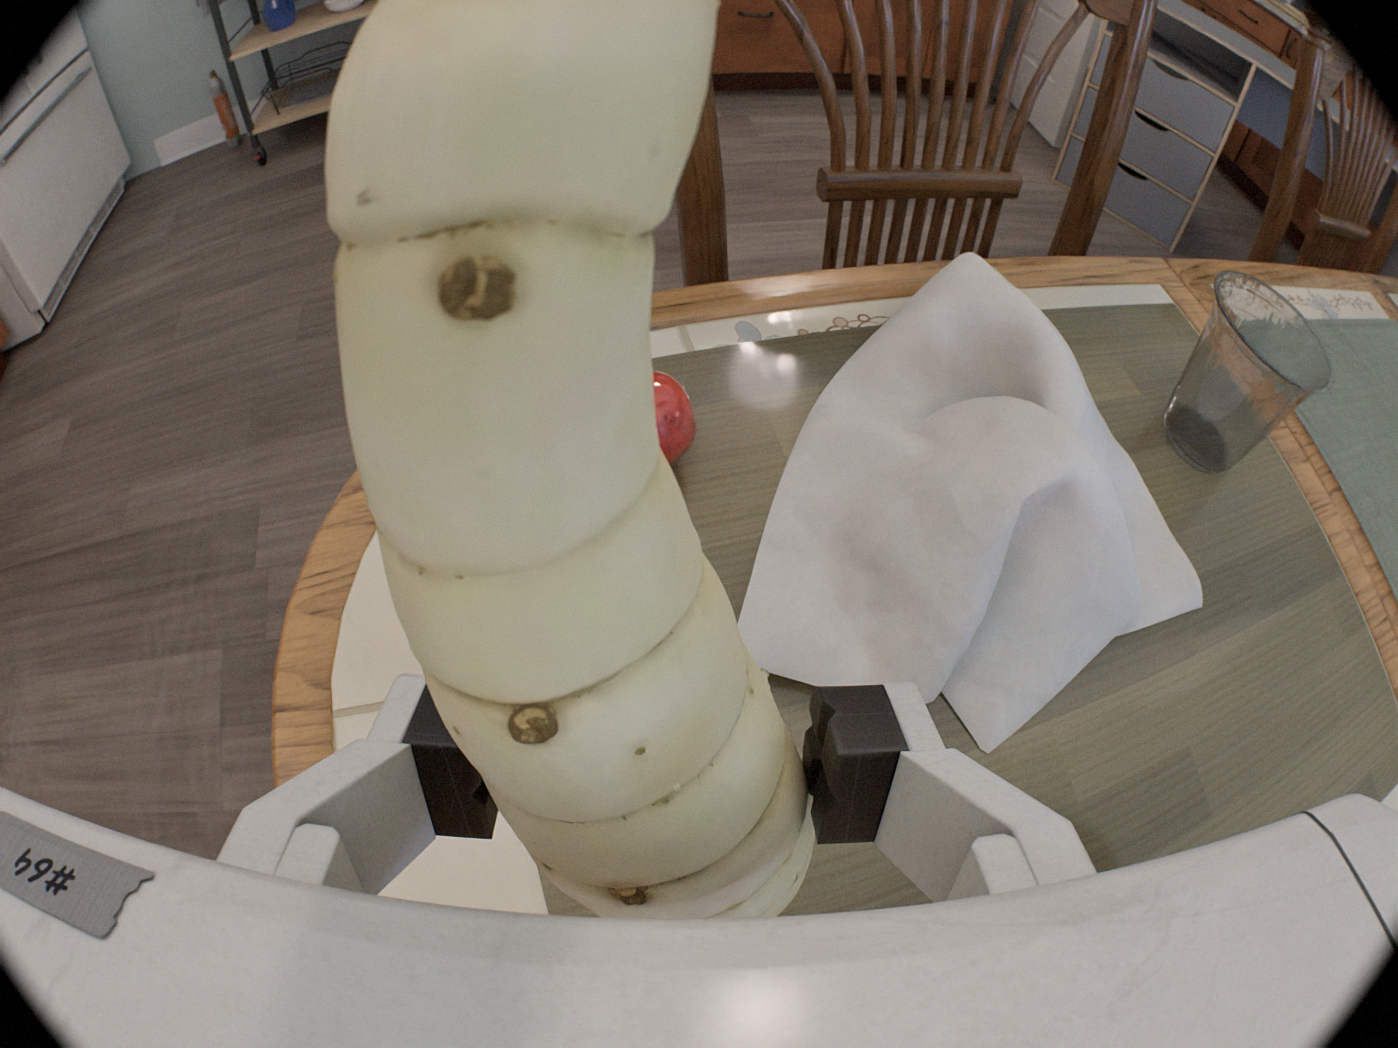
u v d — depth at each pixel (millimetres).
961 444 338
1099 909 53
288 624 330
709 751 73
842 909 272
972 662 320
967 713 313
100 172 1698
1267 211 682
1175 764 299
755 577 344
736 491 375
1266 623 339
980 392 405
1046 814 74
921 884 88
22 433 1360
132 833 909
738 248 1638
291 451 1320
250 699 1060
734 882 87
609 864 76
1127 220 1837
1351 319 521
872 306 452
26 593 1124
